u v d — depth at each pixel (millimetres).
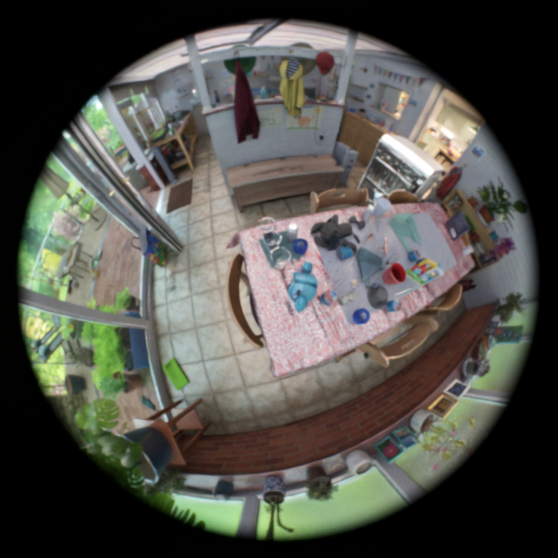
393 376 1139
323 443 670
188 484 373
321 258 745
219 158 1343
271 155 1501
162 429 549
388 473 298
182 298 1437
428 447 269
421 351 1214
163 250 1555
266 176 1403
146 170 1646
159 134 1391
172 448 502
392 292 684
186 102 1916
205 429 903
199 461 582
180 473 408
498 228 652
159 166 1851
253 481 438
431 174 917
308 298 557
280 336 626
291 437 828
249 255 739
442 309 607
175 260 1585
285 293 688
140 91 814
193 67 392
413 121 1089
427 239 810
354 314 633
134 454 256
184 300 1430
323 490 300
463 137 1413
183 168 2285
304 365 580
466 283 1181
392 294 680
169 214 1844
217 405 1097
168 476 328
